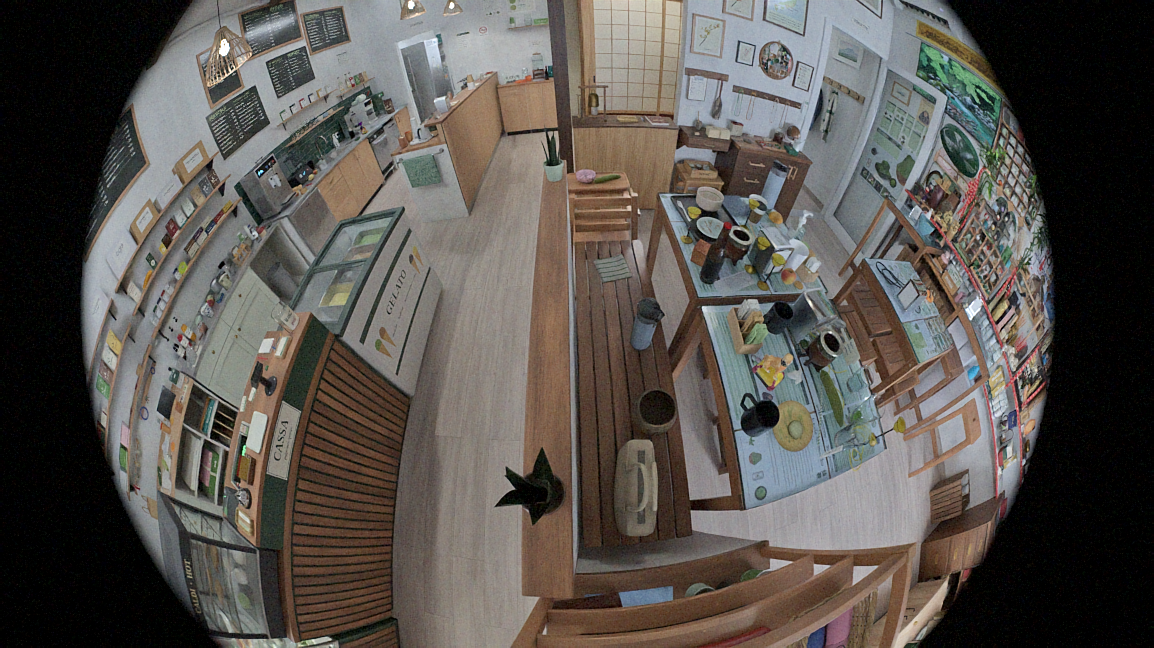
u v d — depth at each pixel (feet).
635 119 7.376
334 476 3.087
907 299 2.483
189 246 3.381
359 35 8.816
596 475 2.942
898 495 3.115
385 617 2.648
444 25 9.712
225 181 4.314
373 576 2.961
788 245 2.716
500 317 7.257
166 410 2.059
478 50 11.201
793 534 3.623
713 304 3.122
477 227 9.498
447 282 8.085
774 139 6.878
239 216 5.583
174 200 2.527
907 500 2.879
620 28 7.124
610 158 7.987
